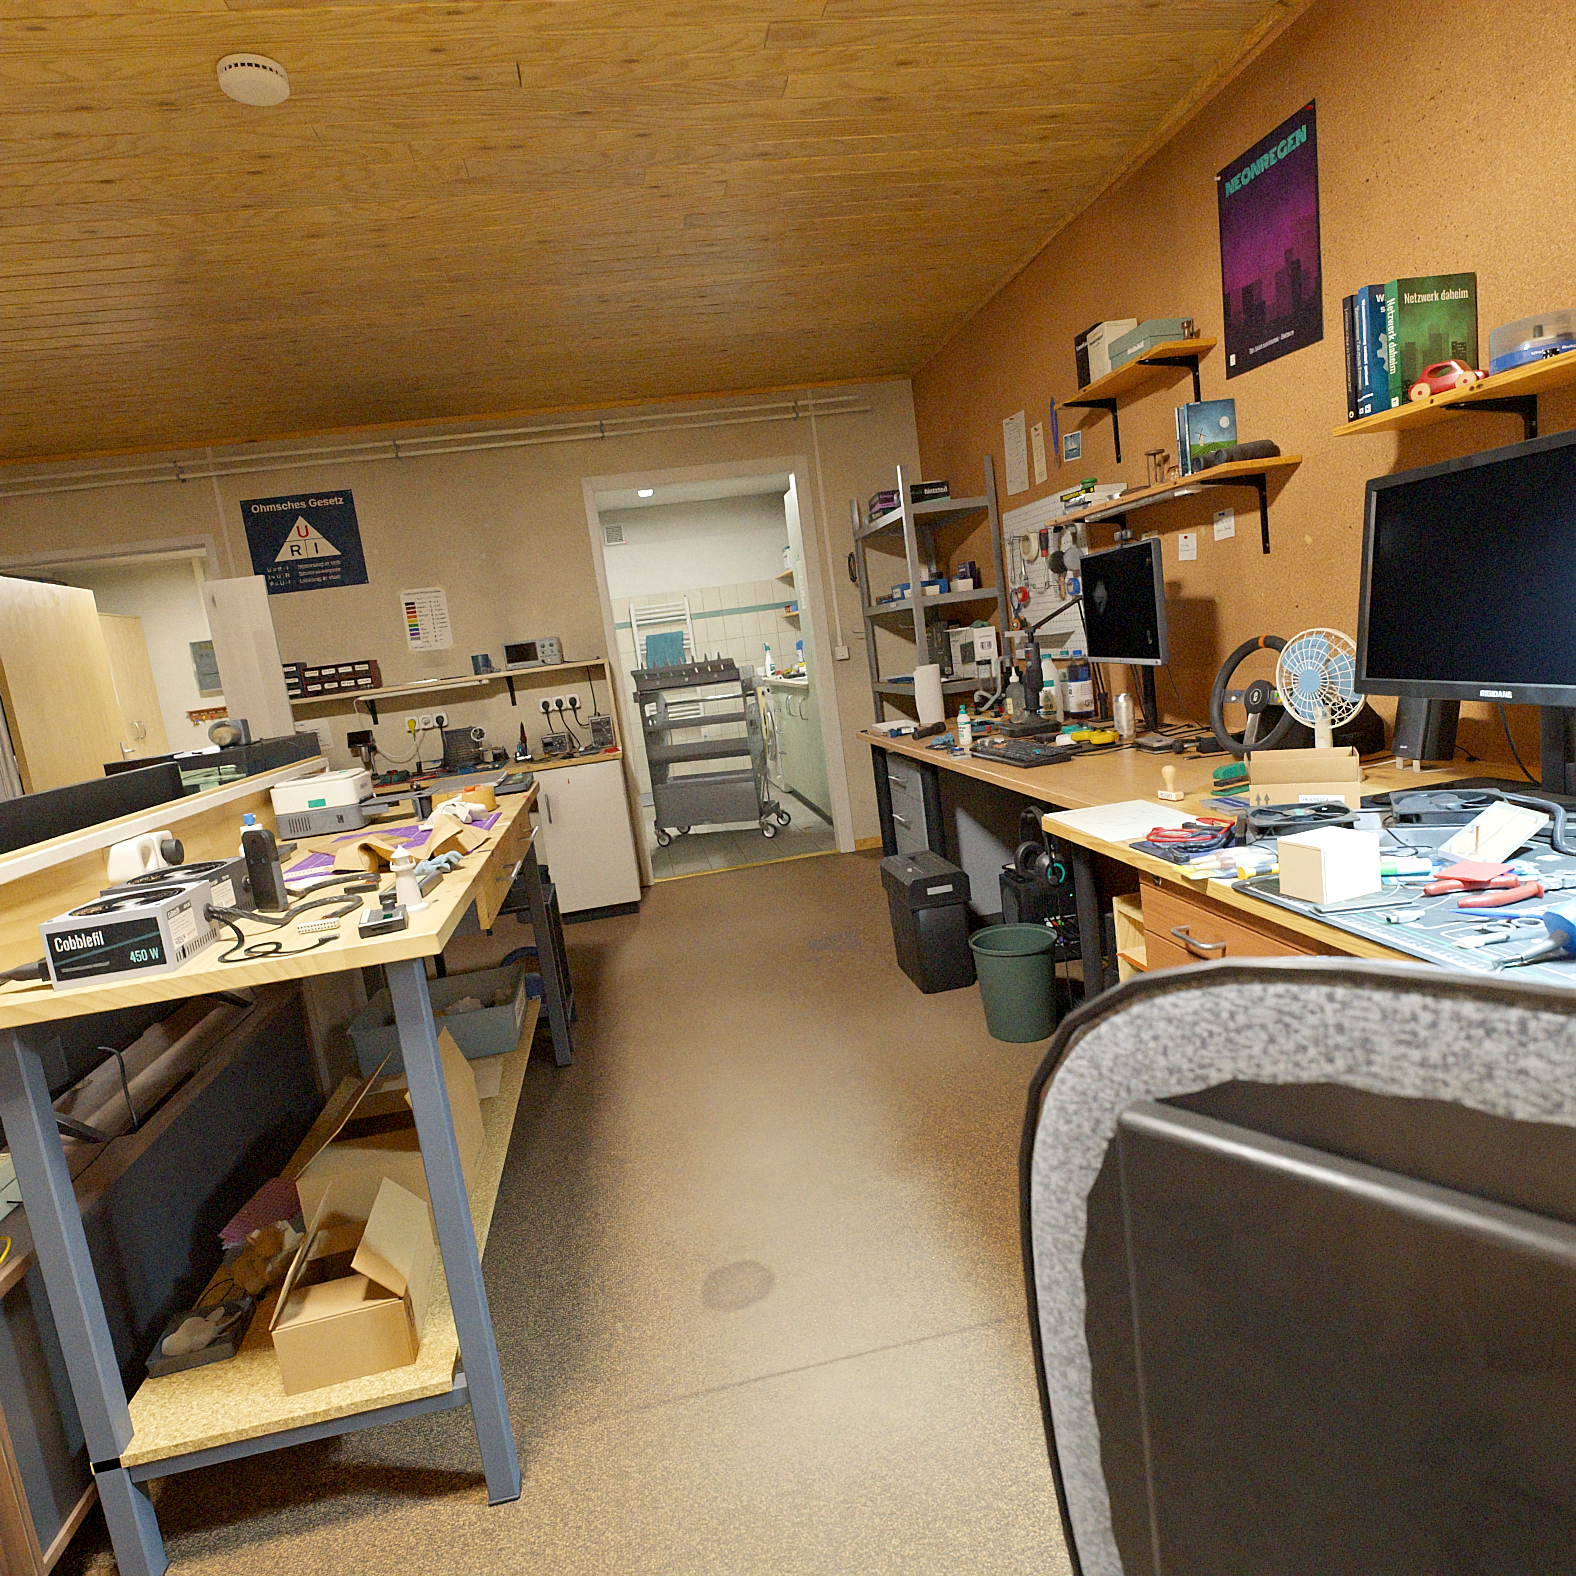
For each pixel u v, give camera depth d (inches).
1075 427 134.06
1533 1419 10.89
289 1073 91.97
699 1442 57.81
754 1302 69.41
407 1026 51.37
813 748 236.20
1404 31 74.76
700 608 332.00
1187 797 78.21
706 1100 101.45
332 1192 65.81
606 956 155.68
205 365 139.48
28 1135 48.97
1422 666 63.02
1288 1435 13.17
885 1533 50.44
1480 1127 11.19
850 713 203.09
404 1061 51.58
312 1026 99.47
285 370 145.97
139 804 83.62
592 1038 122.37
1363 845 49.21
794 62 84.99
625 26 77.09
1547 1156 10.75
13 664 183.82
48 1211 49.55
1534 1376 10.80
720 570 331.85
